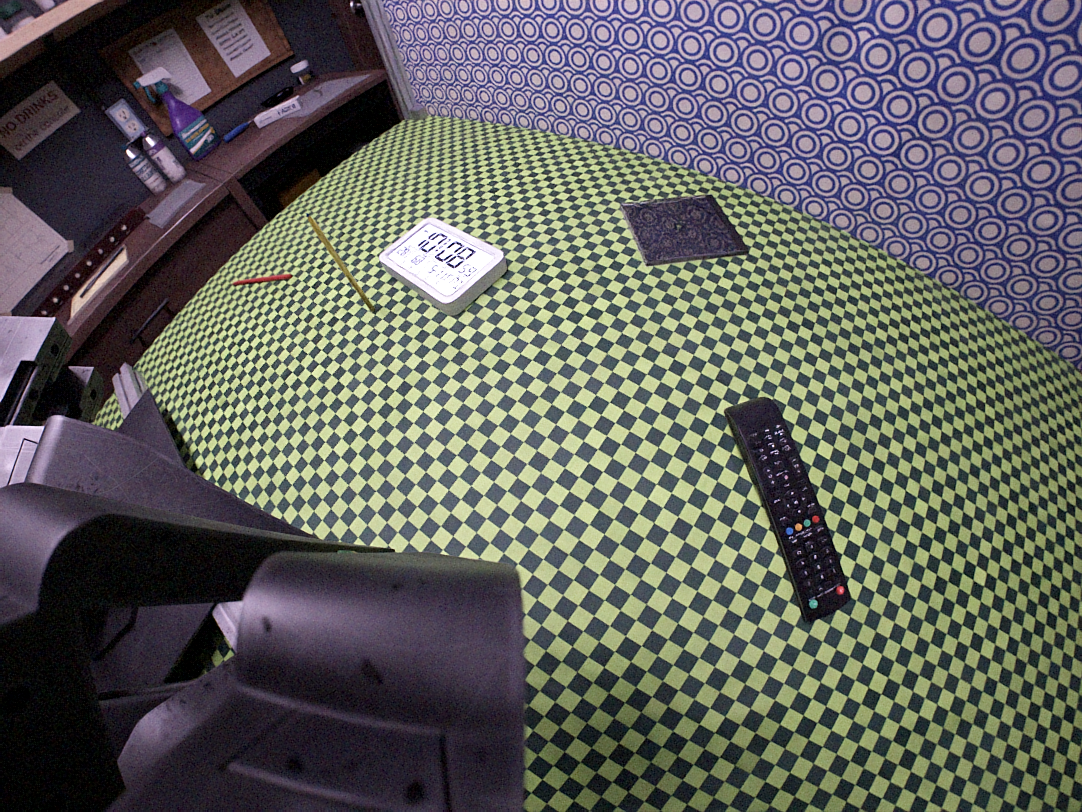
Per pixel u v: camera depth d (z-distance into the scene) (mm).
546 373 409
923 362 358
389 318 474
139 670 255
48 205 577
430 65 636
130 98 619
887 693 226
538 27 470
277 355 476
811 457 333
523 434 382
